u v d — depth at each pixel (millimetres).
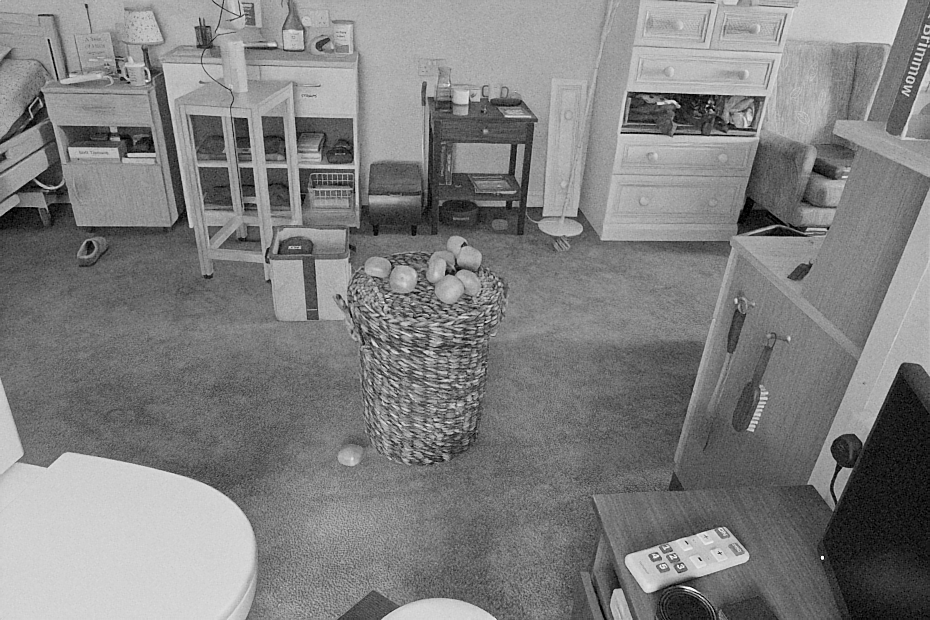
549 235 3583
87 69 3050
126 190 3184
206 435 2046
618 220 3525
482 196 3453
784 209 3374
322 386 2297
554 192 3787
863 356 1096
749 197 3776
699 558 1012
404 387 1822
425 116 3635
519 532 1775
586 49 3549
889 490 806
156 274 2959
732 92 3243
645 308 2914
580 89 3627
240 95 2670
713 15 3052
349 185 3751
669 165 3402
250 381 2301
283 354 2457
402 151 3719
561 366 2482
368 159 3721
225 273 3001
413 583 1618
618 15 3266
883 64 3451
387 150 3707
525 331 2691
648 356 2573
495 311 1812
